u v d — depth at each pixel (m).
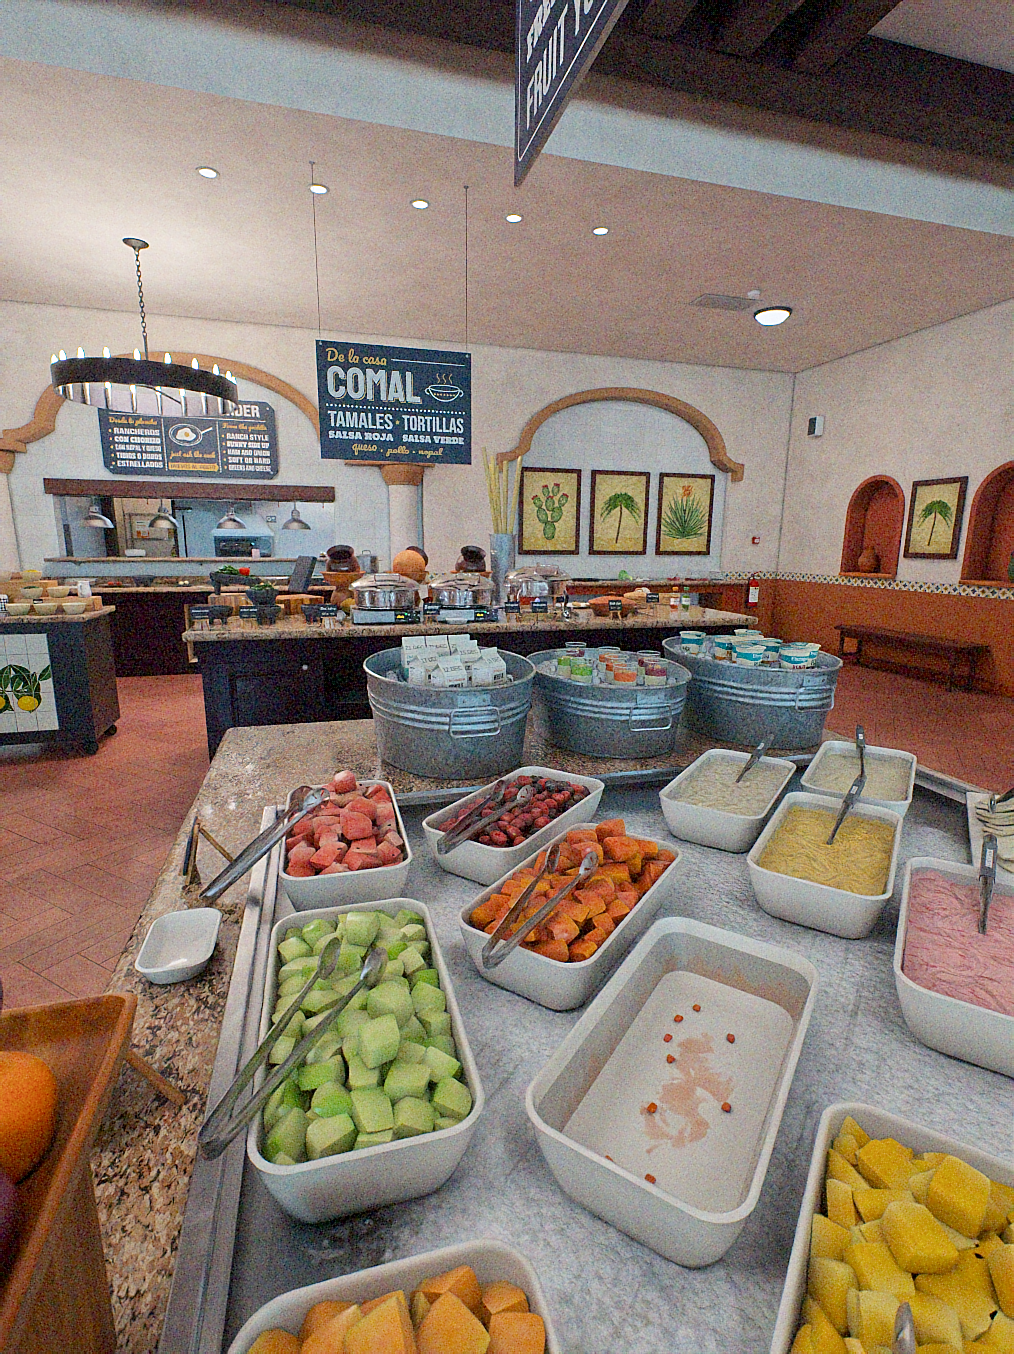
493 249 5.045
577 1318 0.426
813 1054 0.648
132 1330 0.407
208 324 6.730
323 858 0.867
